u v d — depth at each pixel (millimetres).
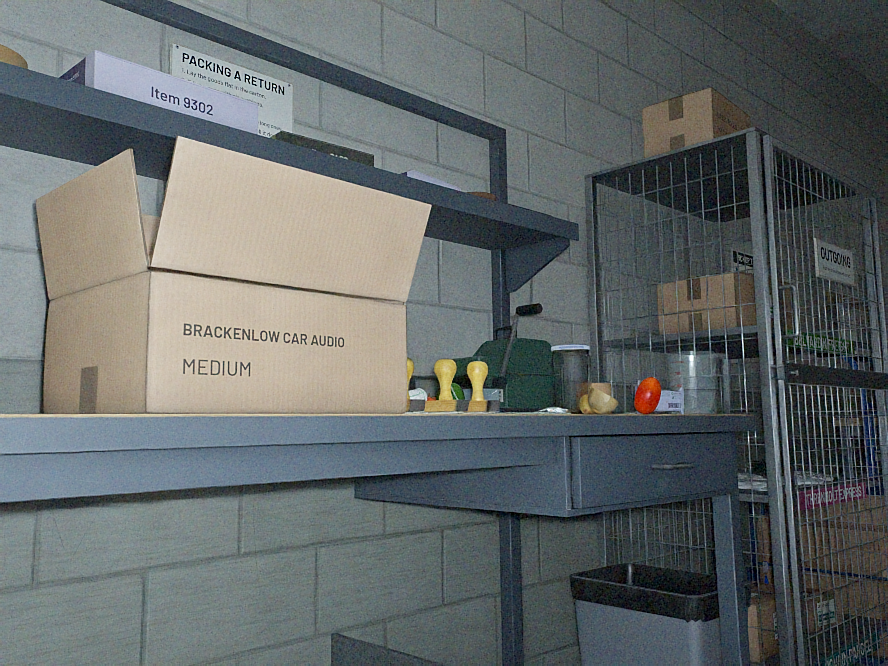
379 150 2120
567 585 2492
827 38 4483
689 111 2554
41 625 1445
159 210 1673
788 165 2636
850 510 3141
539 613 2387
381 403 1133
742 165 2627
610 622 2144
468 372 1327
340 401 1079
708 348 2772
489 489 1511
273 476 993
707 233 3369
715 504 1813
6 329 1450
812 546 3001
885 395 2860
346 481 1940
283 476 1003
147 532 1591
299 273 1043
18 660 1415
